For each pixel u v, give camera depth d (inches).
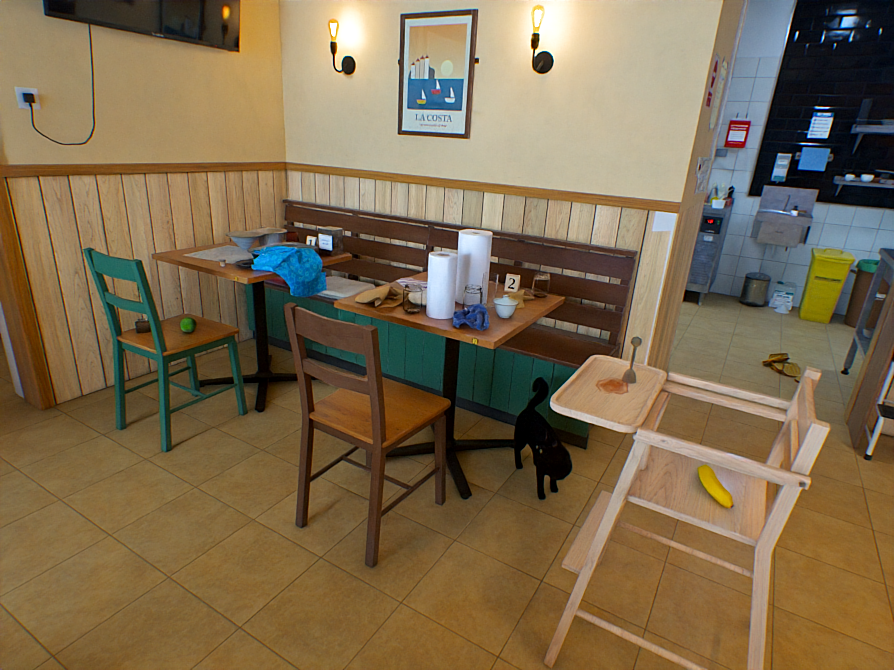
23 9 87.42
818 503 89.54
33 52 89.82
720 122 117.34
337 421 70.50
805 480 41.86
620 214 100.75
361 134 125.93
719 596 69.58
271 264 97.10
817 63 183.73
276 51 130.38
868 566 76.27
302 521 76.64
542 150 104.97
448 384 91.56
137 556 70.39
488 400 108.21
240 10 119.91
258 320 113.34
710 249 191.90
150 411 105.40
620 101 95.41
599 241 104.09
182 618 62.01
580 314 106.61
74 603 63.09
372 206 130.03
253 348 137.97
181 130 114.61
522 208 110.39
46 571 67.25
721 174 207.33
